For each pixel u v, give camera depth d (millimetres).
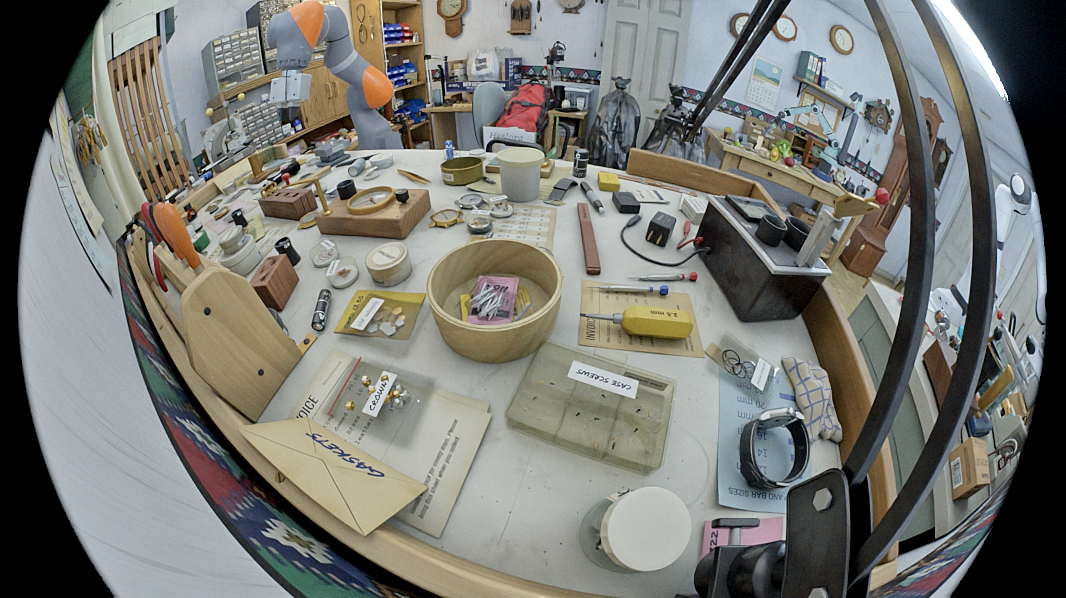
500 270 315
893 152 1182
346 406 188
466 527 152
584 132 2210
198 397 135
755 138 1748
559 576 131
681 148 1557
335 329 258
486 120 1440
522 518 158
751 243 249
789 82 1421
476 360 242
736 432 193
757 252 241
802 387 204
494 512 160
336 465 143
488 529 152
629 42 1645
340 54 772
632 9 1477
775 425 177
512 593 92
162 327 174
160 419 66
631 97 1640
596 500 167
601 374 207
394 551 101
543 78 2116
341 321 266
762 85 1546
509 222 397
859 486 52
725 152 1579
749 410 205
